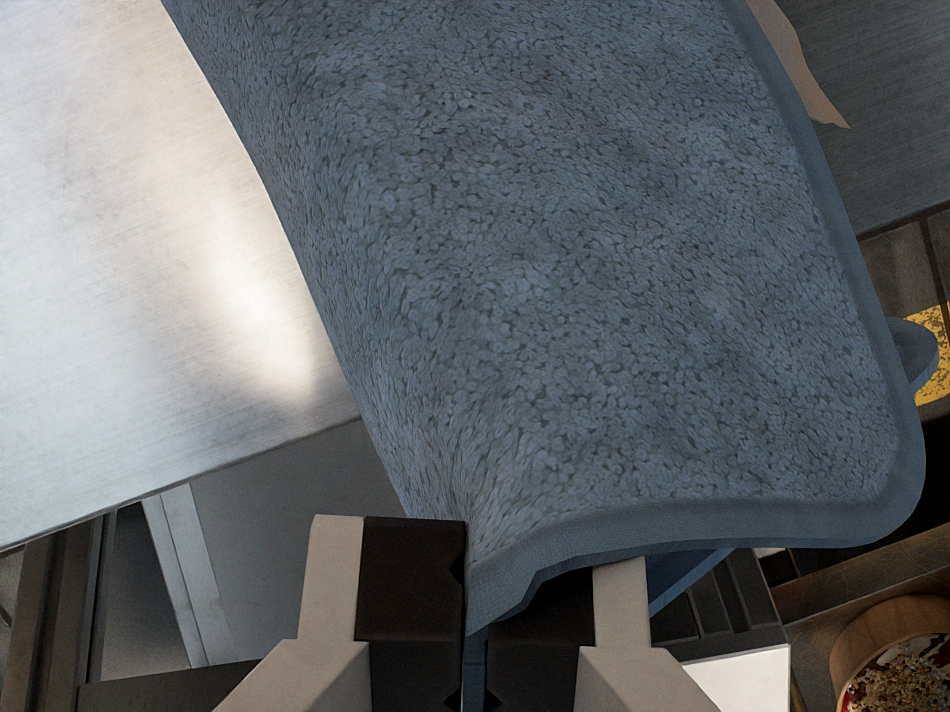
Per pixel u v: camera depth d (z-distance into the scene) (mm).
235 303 437
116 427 454
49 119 403
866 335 194
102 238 423
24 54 393
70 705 802
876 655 1340
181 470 464
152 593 1514
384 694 151
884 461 182
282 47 196
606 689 142
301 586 1203
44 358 440
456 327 168
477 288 170
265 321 441
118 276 429
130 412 452
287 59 195
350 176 183
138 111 405
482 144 184
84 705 803
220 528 1167
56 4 388
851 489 175
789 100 212
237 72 208
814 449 176
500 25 200
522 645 146
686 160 197
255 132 207
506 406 161
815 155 208
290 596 1207
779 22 229
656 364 169
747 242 192
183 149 412
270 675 141
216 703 796
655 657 144
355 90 188
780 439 173
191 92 404
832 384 185
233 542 1175
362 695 148
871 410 186
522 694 150
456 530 156
